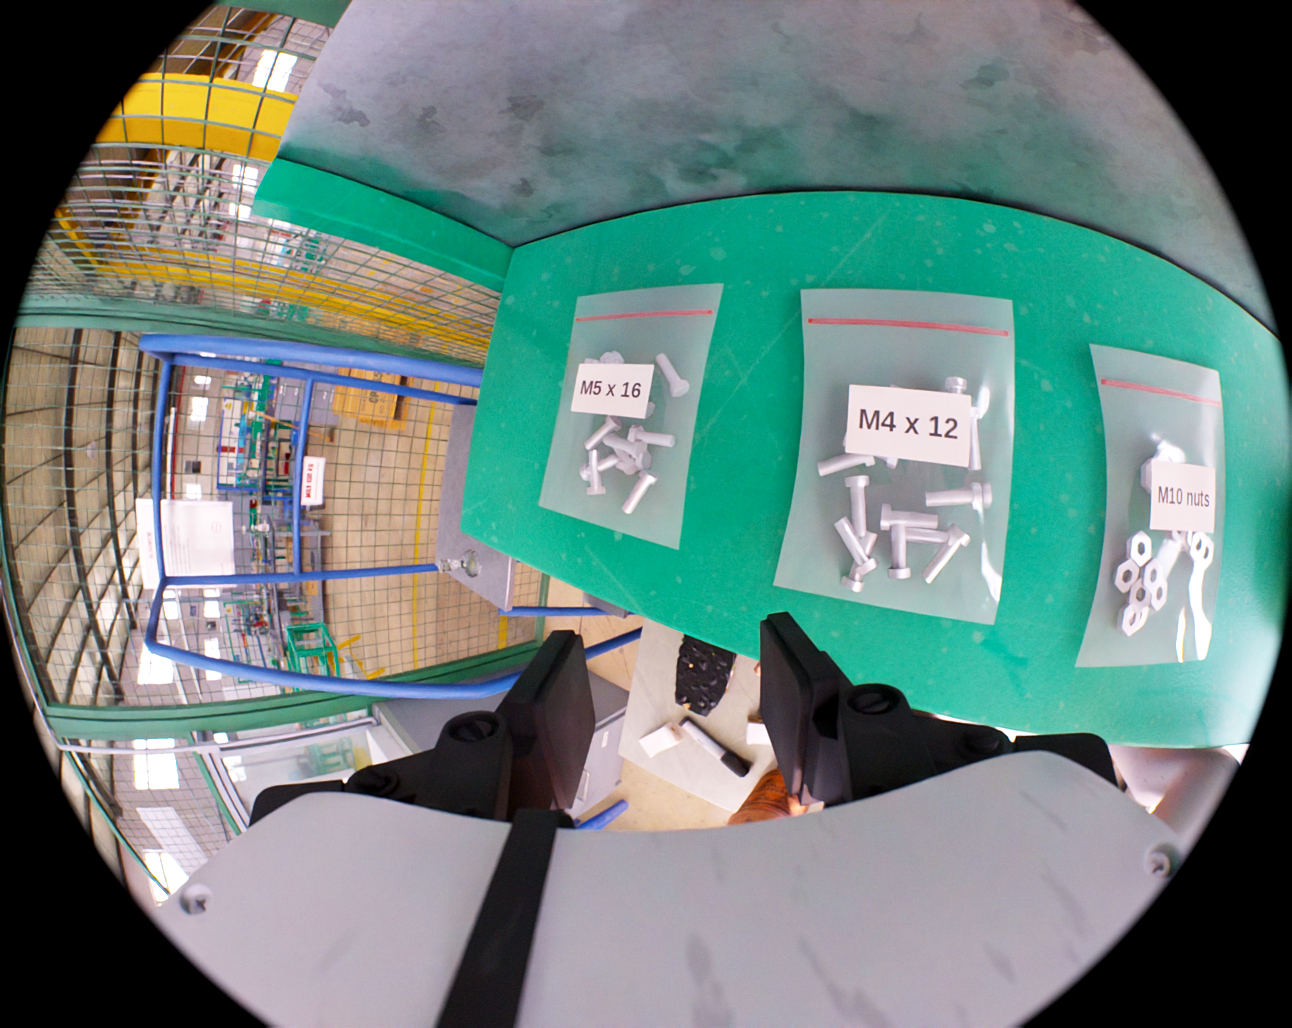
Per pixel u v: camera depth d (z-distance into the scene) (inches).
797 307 6.36
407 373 20.52
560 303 9.49
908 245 5.18
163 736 17.00
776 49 2.99
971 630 4.68
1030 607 4.14
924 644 5.09
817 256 6.11
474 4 2.26
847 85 3.26
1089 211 2.71
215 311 21.55
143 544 18.44
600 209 8.47
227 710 26.41
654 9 2.60
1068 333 3.69
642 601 7.93
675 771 23.59
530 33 3.04
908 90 2.86
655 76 3.99
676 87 4.19
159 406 17.35
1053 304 3.79
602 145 5.95
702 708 21.94
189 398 701.11
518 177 7.16
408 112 4.46
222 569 27.23
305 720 36.06
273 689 291.91
